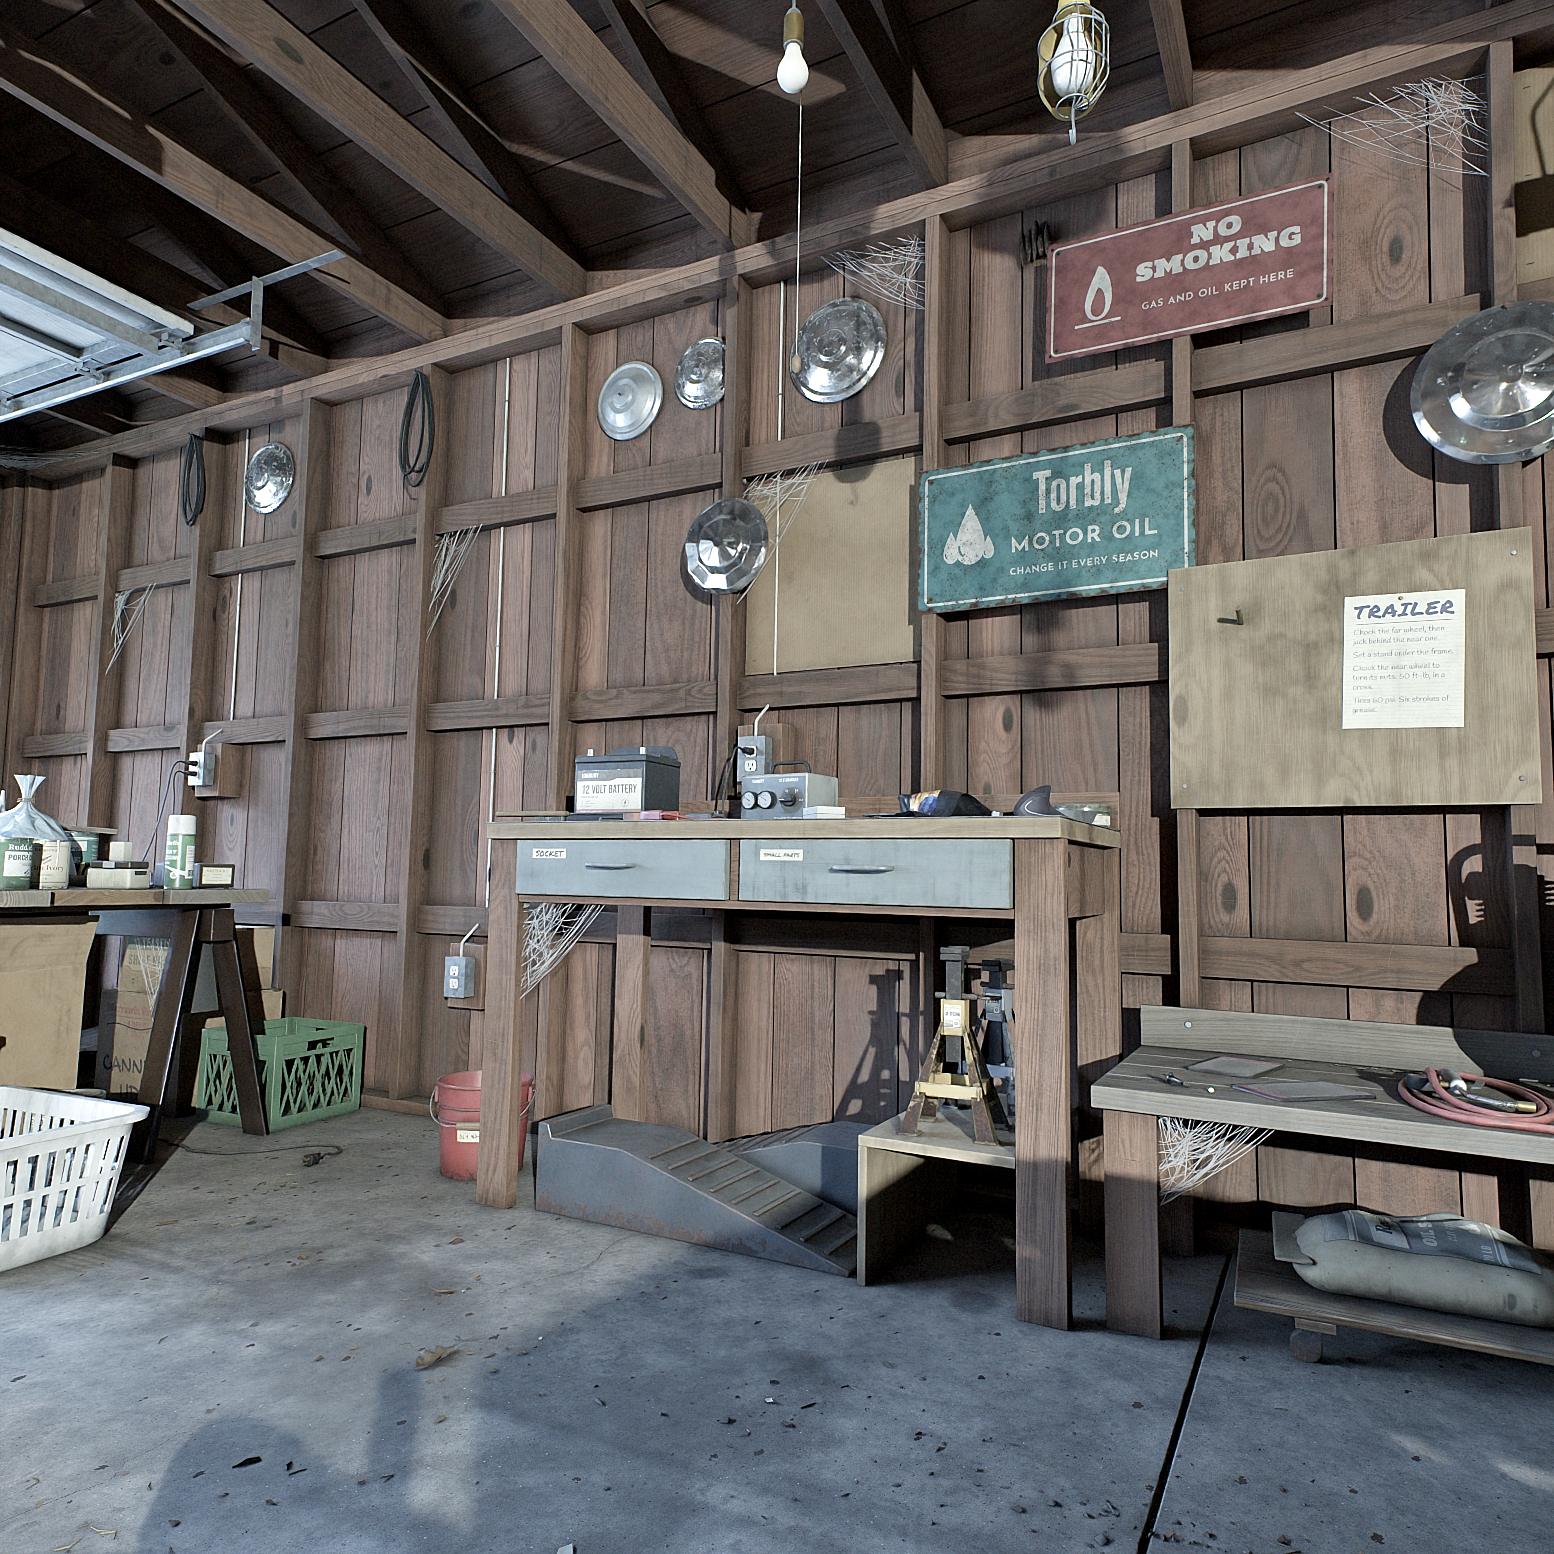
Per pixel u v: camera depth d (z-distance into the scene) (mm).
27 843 2545
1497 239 2190
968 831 1987
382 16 2725
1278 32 2493
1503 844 2172
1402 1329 1684
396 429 3835
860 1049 2791
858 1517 1307
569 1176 2412
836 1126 2598
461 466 3667
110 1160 2220
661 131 2735
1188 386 2449
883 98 2489
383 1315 1869
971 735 2717
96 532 4676
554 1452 1439
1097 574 2508
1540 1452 1510
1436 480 2282
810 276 3061
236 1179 2673
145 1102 2862
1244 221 2422
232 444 4276
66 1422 1513
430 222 3418
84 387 3669
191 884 2865
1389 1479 1426
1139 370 2550
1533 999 2054
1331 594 2263
